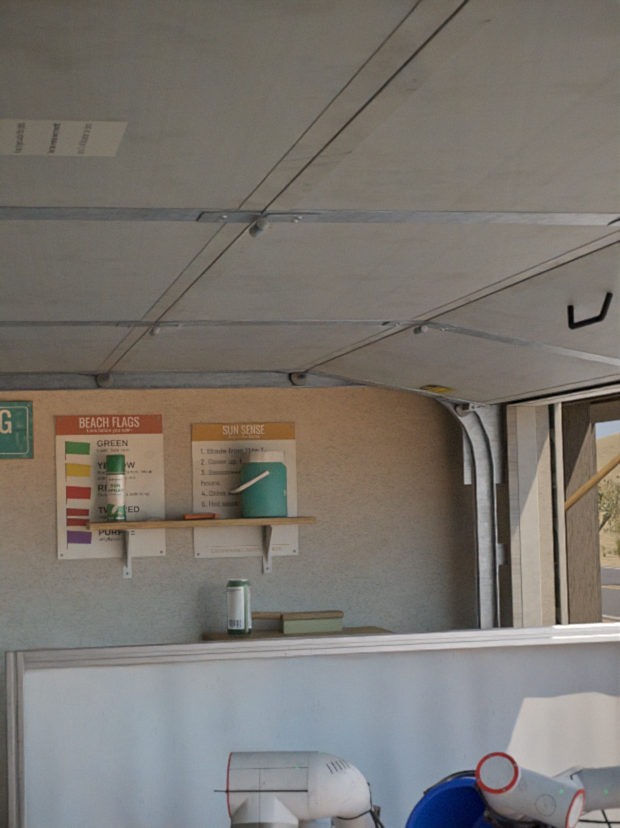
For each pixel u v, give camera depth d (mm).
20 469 4499
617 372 3484
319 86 1362
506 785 2905
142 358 3930
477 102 1432
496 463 4603
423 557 4715
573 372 3596
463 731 3966
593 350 3243
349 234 2139
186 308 2923
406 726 3935
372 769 3913
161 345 3612
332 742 3893
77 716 3765
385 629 4545
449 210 1977
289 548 4633
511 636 3966
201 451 4598
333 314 3081
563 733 4022
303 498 4654
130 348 3657
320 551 4655
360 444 4696
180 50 1242
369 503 4692
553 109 1466
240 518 4550
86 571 4520
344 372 4320
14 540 4485
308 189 1810
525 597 4545
